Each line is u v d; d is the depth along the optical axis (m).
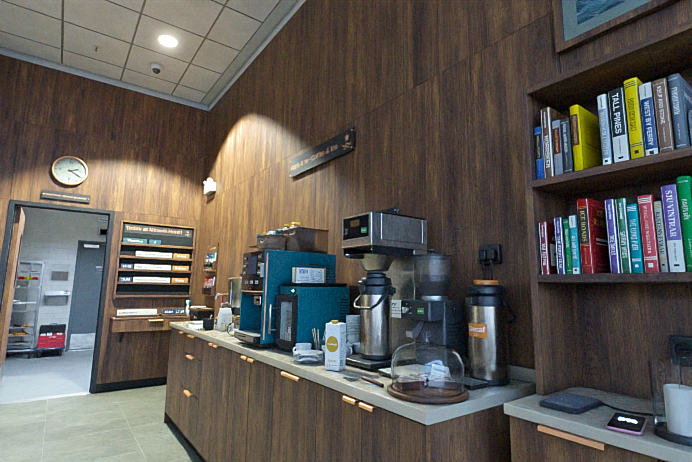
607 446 0.940
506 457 1.314
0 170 4.219
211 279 4.675
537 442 1.072
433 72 2.093
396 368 1.597
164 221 5.143
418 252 1.876
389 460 1.238
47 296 7.154
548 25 1.594
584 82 1.296
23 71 4.435
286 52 3.669
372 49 2.564
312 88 3.180
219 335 2.755
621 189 1.323
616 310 1.298
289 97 3.515
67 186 4.558
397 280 1.928
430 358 1.648
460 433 1.193
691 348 1.122
